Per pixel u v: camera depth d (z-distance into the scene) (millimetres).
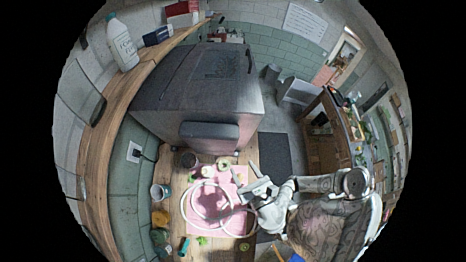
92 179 58
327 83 2569
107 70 152
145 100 253
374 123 1032
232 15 1057
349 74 1449
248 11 971
